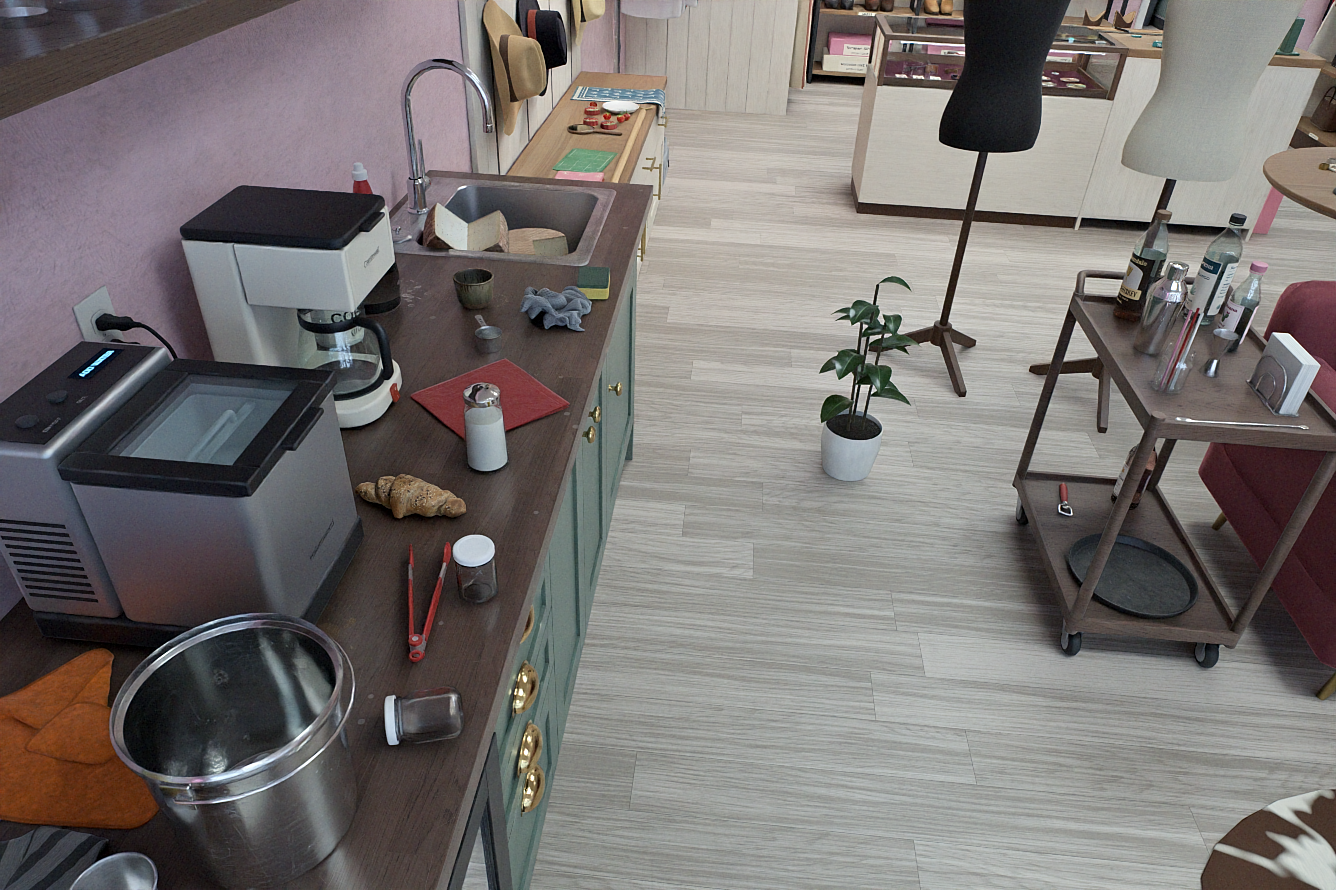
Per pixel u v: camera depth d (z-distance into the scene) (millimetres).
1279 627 2483
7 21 952
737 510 2809
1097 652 2382
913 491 2923
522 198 2441
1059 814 1987
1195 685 2303
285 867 846
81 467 928
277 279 1323
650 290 4065
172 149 1379
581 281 1895
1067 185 4751
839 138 6097
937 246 4614
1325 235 4955
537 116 3710
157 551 982
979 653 2363
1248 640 2439
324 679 901
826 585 2550
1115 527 2098
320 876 867
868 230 4757
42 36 903
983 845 1920
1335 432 1961
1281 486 2351
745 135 6070
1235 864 1900
